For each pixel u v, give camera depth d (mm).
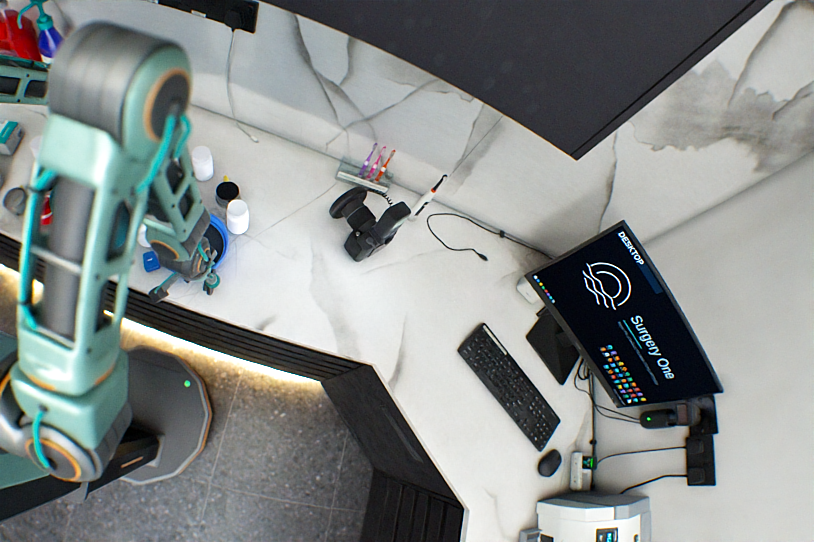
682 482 713
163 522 1104
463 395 923
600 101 399
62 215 193
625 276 794
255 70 802
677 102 652
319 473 1485
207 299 743
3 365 218
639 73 348
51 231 196
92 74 160
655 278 733
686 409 718
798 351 550
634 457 891
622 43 322
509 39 357
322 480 1476
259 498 1327
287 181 962
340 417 1642
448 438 853
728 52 502
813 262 561
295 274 863
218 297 757
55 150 172
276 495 1363
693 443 715
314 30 690
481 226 1218
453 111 843
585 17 309
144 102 185
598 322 919
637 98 379
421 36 375
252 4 629
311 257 901
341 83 817
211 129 920
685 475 699
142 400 1097
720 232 857
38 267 873
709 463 663
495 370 981
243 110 931
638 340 843
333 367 1134
